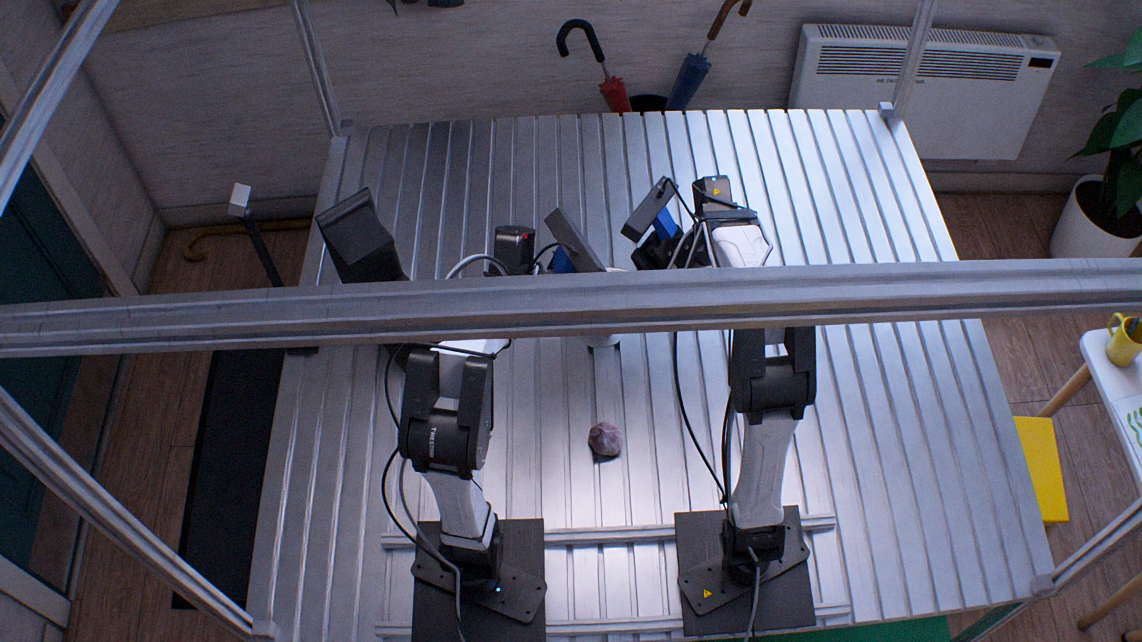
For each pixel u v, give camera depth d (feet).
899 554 4.105
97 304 1.770
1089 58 7.147
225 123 7.646
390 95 7.525
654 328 1.781
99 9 2.609
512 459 4.493
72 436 6.685
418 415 3.001
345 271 4.626
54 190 6.432
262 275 8.297
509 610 3.890
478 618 3.902
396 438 4.599
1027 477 4.290
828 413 4.590
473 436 2.973
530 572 4.033
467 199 5.668
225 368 7.626
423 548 3.667
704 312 1.739
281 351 7.722
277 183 8.356
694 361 4.818
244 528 6.682
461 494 3.233
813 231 5.368
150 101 7.327
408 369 3.013
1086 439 6.897
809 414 4.591
